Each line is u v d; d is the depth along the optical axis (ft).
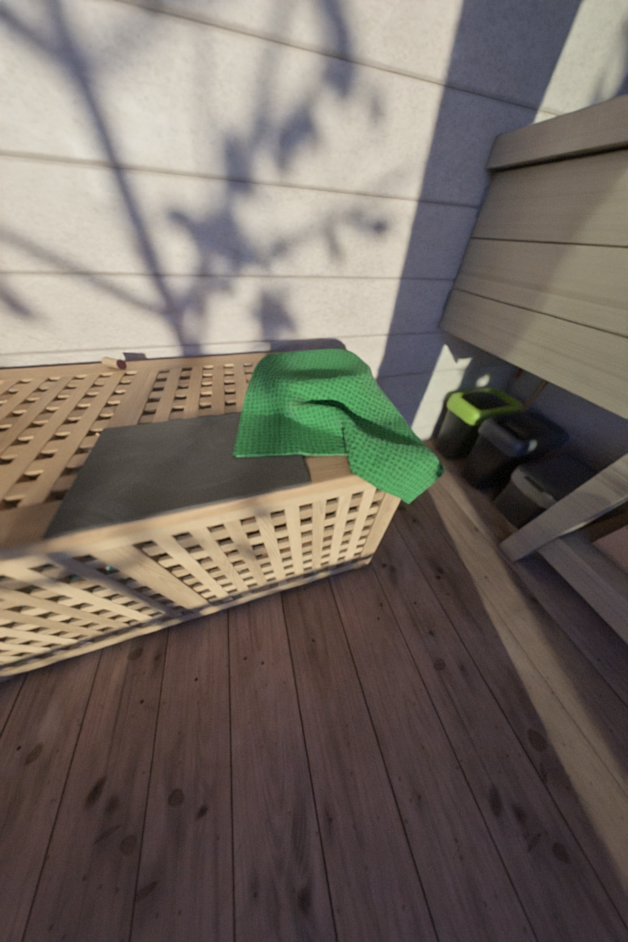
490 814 1.405
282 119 1.326
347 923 1.164
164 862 1.251
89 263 1.492
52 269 1.465
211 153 1.335
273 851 1.289
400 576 2.357
